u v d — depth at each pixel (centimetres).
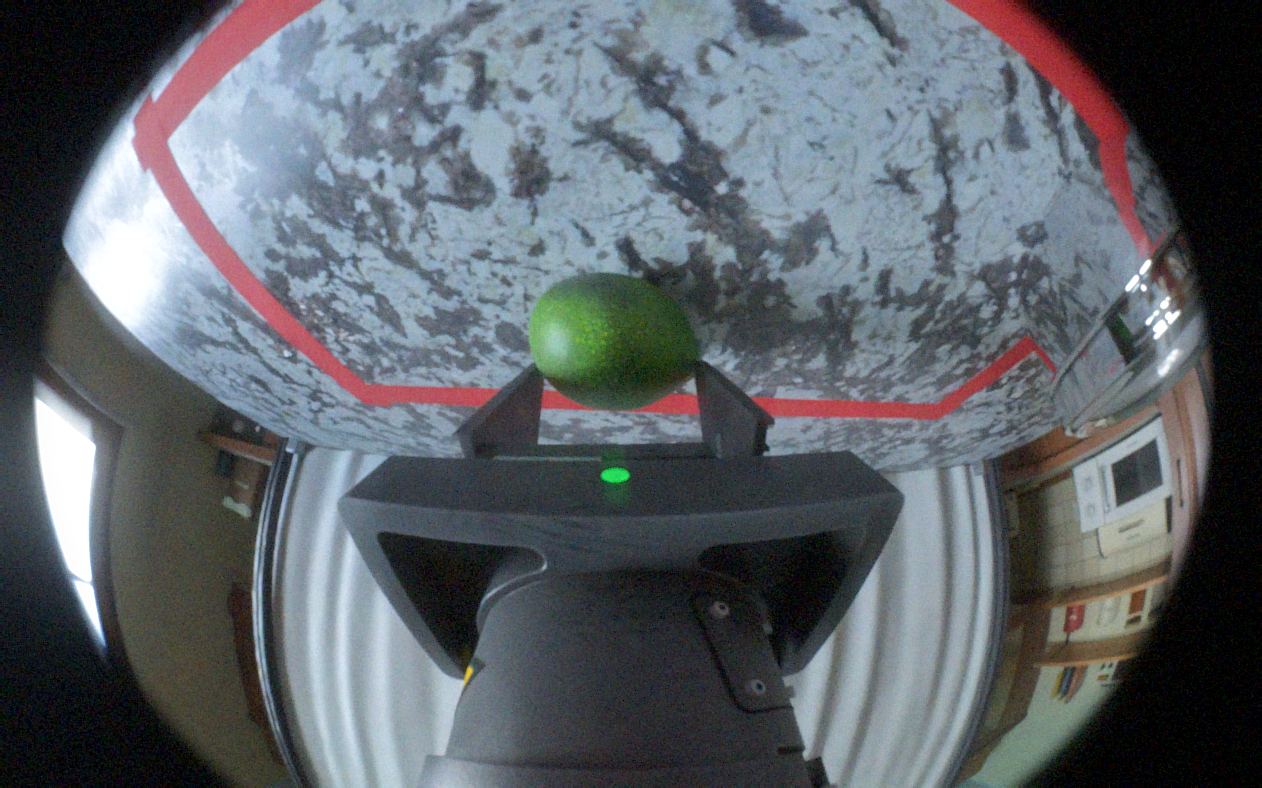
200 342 18.3
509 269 14.4
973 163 6.5
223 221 8.5
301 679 28.9
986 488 44.2
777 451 37.0
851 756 24.2
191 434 62.4
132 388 34.3
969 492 45.4
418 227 11.9
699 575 5.4
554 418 30.2
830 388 23.1
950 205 8.6
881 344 17.7
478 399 27.3
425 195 10.5
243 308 15.1
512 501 5.2
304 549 42.1
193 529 55.3
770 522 5.0
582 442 36.0
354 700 29.0
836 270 13.2
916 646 33.6
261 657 26.6
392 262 13.5
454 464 6.3
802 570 7.2
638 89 7.2
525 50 5.8
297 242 11.3
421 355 21.2
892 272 12.6
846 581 5.7
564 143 9.0
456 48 5.4
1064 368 7.8
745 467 6.2
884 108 6.1
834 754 25.3
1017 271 10.0
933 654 31.8
